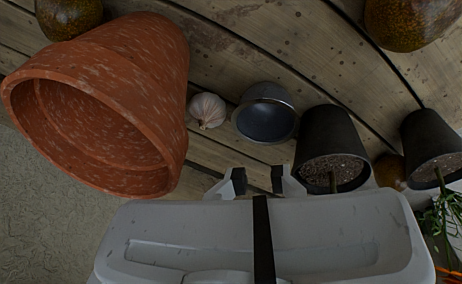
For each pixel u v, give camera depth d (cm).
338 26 21.8
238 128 29.5
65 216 36.8
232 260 10.9
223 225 12.8
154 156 25.7
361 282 6.9
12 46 28.2
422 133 24.9
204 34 25.6
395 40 14.9
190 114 31.7
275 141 30.4
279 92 26.6
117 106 12.6
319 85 28.9
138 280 10.2
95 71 12.2
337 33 22.5
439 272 215.4
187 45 26.2
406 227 8.7
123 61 13.8
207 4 22.4
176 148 17.1
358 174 28.5
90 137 25.9
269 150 41.7
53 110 21.1
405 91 25.9
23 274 28.2
